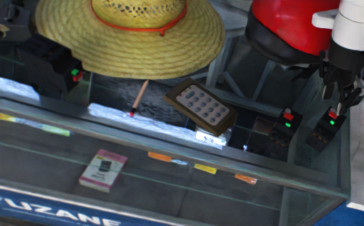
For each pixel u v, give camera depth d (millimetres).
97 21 681
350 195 708
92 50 663
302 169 710
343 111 657
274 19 647
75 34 665
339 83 616
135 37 692
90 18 682
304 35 654
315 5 644
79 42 662
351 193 710
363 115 864
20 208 998
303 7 638
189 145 647
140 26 687
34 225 1137
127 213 938
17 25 605
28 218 1081
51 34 658
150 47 701
